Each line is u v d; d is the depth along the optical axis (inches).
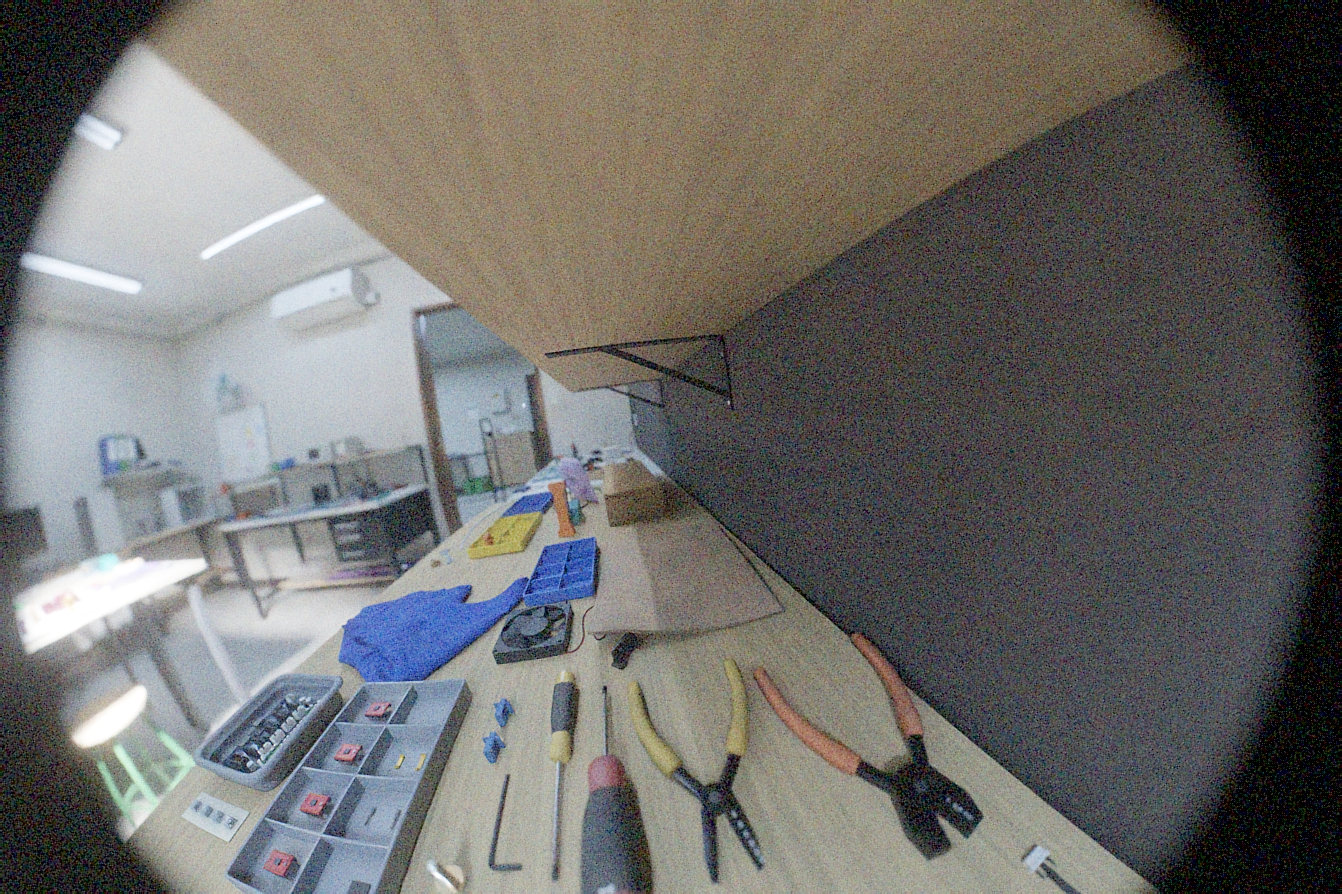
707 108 3.10
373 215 3.55
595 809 4.55
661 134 3.51
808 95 2.83
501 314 9.26
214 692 23.15
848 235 6.80
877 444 8.19
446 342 171.86
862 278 7.51
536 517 27.74
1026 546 4.29
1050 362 3.59
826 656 8.98
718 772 5.90
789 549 14.05
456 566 20.14
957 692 5.57
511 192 4.14
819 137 3.60
